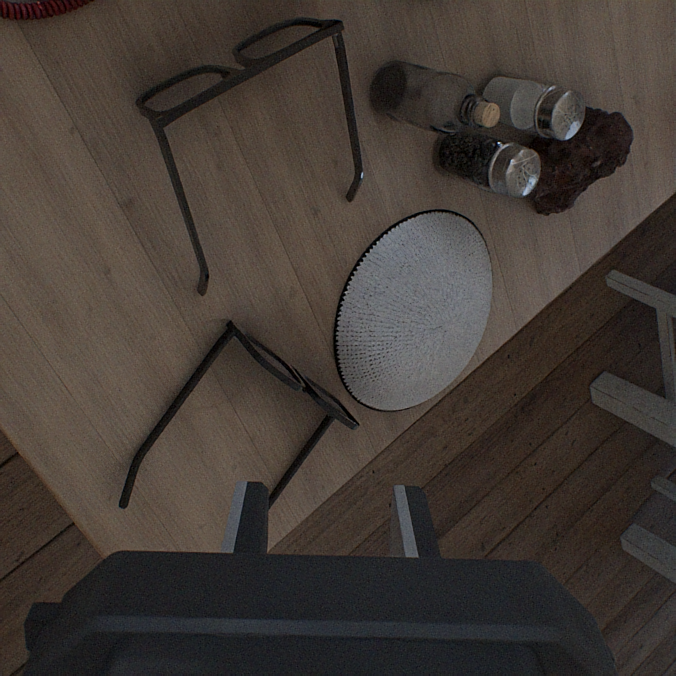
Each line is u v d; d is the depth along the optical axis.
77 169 0.549
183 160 0.588
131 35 0.540
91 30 0.525
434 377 0.757
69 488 0.622
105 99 0.544
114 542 0.660
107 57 0.536
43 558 1.537
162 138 0.526
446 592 0.190
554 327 2.155
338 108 0.645
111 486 0.642
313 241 0.673
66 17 0.515
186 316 0.630
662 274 2.350
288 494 0.747
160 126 0.518
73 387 0.597
